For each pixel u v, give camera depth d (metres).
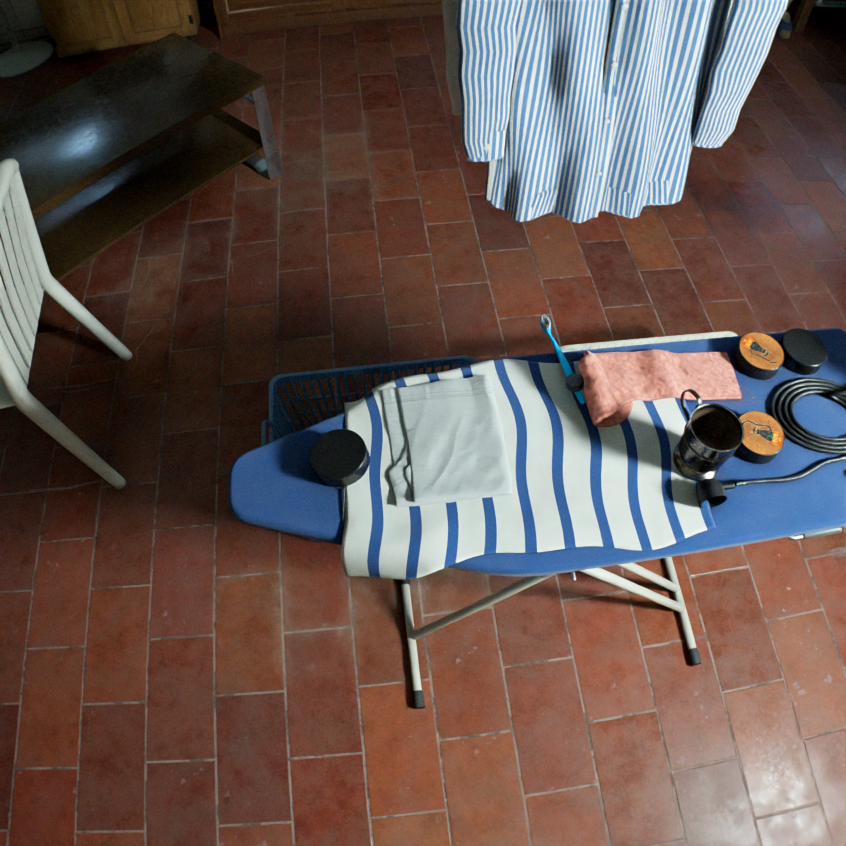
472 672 1.630
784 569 1.744
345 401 2.061
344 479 0.903
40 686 1.601
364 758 1.523
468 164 2.658
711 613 1.688
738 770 1.473
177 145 2.522
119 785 1.477
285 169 2.666
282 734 1.553
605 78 0.965
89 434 2.012
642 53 0.916
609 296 2.272
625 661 1.632
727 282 2.308
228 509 1.875
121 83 2.302
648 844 1.396
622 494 0.911
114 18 3.111
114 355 2.176
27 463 1.959
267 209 2.536
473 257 2.375
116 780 1.483
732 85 0.965
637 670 1.619
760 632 1.654
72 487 1.914
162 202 2.336
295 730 1.558
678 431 0.962
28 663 1.633
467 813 1.451
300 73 3.073
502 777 1.493
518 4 0.849
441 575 1.767
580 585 1.743
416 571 0.865
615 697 1.585
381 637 1.681
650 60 0.929
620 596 1.724
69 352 2.188
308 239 2.440
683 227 2.458
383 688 1.612
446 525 0.890
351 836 1.426
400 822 1.443
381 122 2.827
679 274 2.327
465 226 2.461
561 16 0.880
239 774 1.500
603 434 0.962
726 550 1.781
